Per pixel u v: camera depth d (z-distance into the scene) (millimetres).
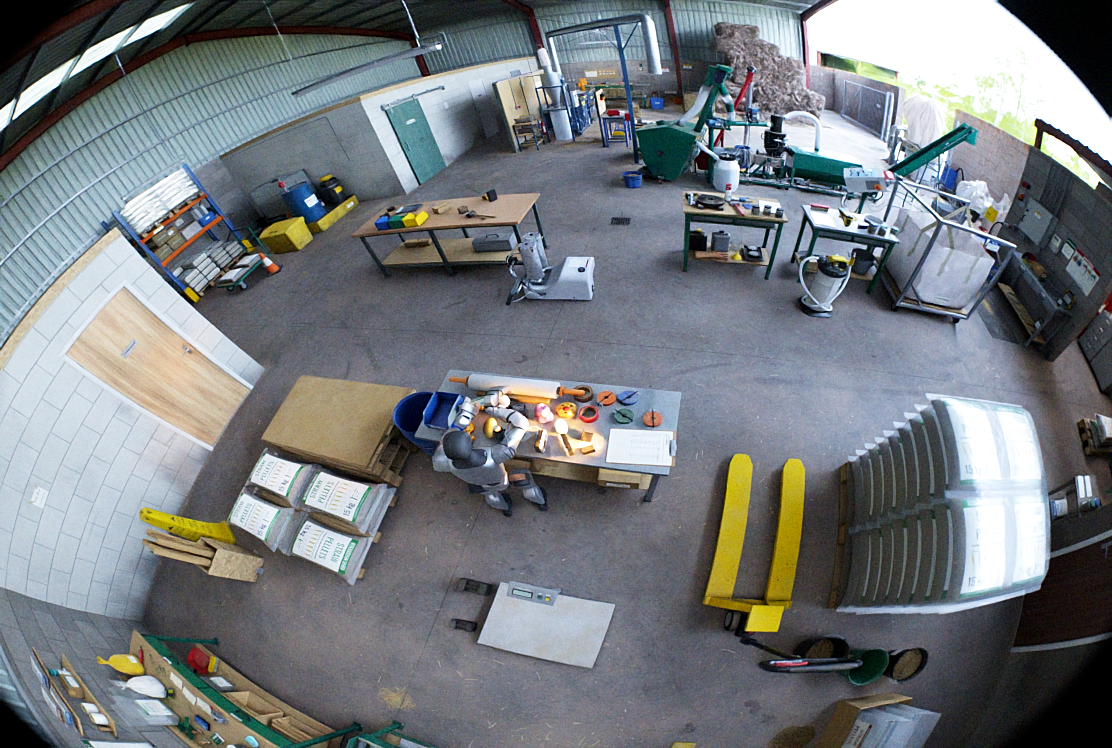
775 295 3446
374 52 8805
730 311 3407
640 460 1825
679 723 1397
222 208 6818
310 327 4428
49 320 1601
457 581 2314
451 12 7763
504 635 1965
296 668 1899
